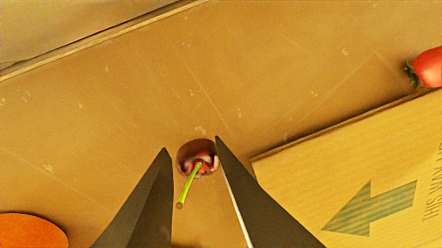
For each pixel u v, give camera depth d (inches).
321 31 3.86
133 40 3.39
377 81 4.62
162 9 6.84
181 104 4.07
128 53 3.47
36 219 4.52
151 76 3.71
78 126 3.92
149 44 3.46
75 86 3.57
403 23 4.07
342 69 4.32
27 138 3.86
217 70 3.87
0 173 4.09
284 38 3.81
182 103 4.06
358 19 3.88
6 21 2.88
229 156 2.95
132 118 4.03
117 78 3.63
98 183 4.61
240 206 2.17
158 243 2.73
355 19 3.87
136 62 3.56
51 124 3.81
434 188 5.96
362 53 4.23
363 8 3.80
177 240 6.06
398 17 4.00
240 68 3.93
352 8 3.76
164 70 3.70
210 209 5.67
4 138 3.78
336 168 4.92
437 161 5.43
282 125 4.74
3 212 4.54
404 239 7.00
